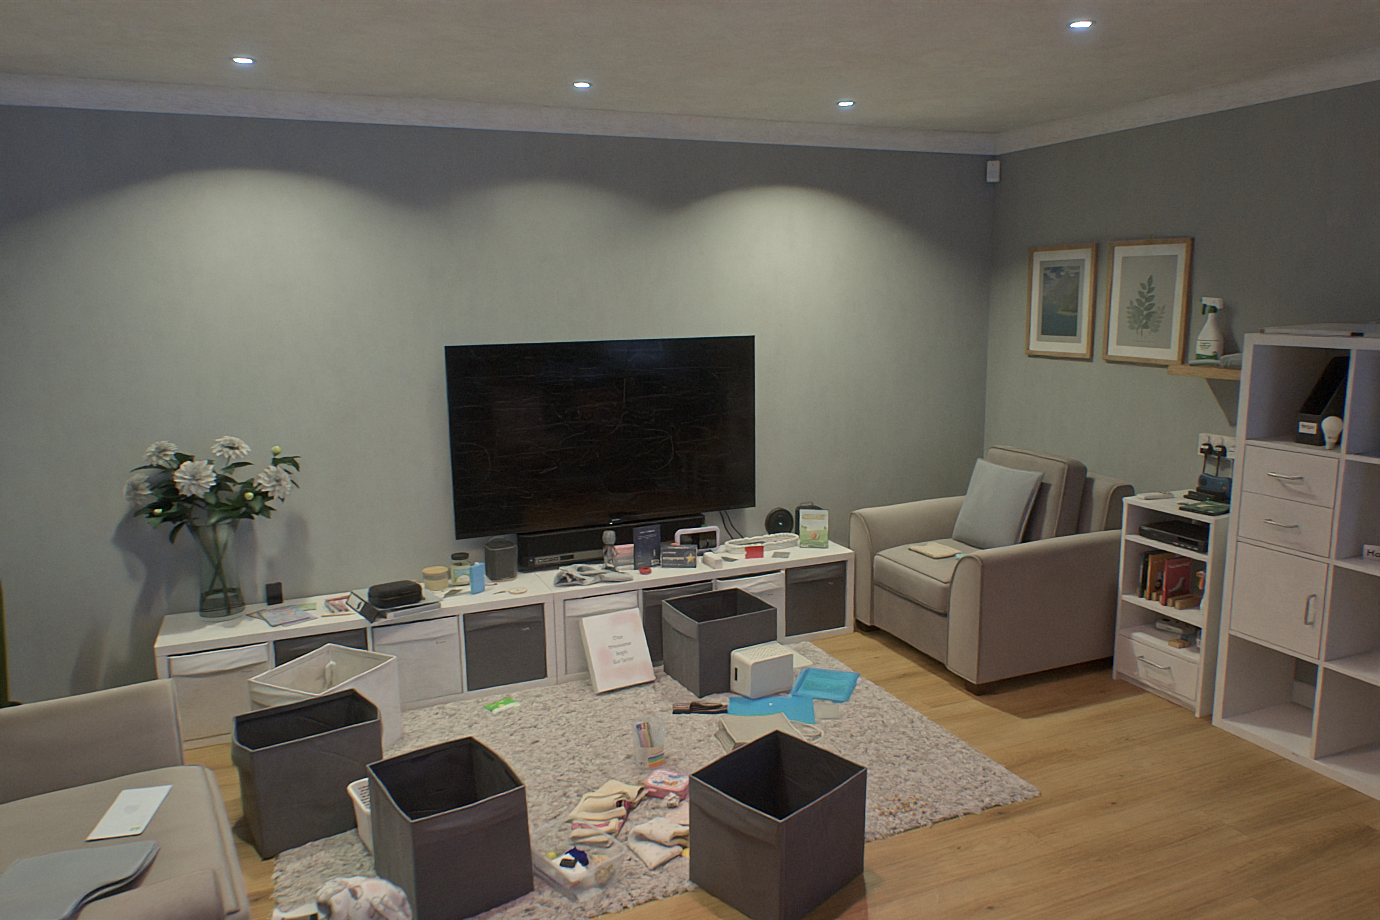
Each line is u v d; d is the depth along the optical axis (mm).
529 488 4266
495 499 4213
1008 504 4275
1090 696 3905
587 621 4016
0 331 3476
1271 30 2982
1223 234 3879
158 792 2332
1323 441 3265
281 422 3890
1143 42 3107
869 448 5022
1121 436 4435
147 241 3612
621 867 2763
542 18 2738
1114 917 2538
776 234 4626
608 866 2696
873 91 3818
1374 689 3361
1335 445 3272
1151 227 4192
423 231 3992
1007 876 2721
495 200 4087
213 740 3586
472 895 2541
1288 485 3287
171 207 3626
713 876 2626
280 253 3795
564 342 4226
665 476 4515
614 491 4426
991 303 5166
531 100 3899
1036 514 4279
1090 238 4508
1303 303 3601
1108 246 4415
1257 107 3704
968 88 3787
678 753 3444
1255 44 3154
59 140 3458
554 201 4185
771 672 3897
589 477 4368
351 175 3853
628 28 2855
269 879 2757
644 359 4385
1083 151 4505
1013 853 2831
